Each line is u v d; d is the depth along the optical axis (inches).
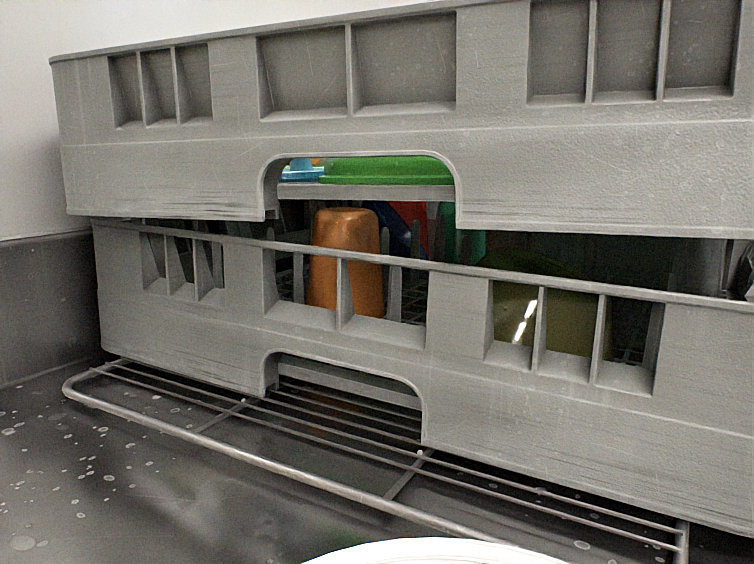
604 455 10.97
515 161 10.48
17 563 9.74
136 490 11.91
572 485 11.37
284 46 12.29
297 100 12.72
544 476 11.63
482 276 11.49
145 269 16.69
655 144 9.46
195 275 15.52
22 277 16.61
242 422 14.93
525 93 10.20
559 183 10.23
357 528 10.92
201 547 10.29
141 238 16.42
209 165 13.45
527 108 10.24
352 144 11.79
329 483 11.57
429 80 11.34
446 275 11.90
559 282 10.75
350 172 13.21
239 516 11.18
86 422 14.70
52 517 10.97
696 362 9.90
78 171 15.36
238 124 12.92
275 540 10.53
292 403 16.10
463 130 10.78
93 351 19.05
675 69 9.56
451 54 10.95
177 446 13.67
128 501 11.53
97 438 13.93
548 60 10.30
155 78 14.06
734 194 9.12
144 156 14.25
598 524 10.31
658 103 9.35
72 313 18.19
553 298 13.53
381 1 33.95
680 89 9.62
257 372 15.04
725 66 9.25
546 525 11.12
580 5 9.73
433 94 11.42
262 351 14.81
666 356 10.12
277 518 11.15
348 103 11.68
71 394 15.33
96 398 15.04
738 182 9.07
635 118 9.54
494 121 10.53
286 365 15.35
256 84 12.51
